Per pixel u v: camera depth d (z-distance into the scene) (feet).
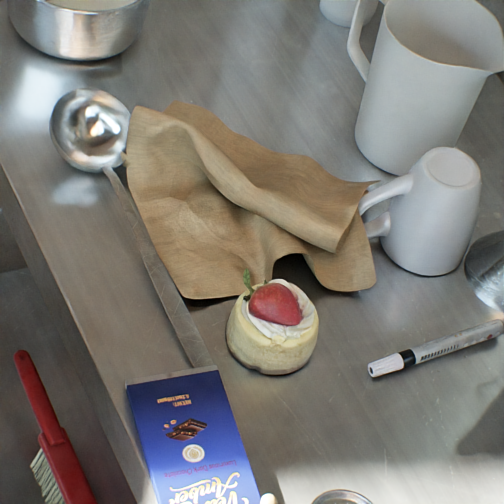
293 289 4.203
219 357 4.206
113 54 4.902
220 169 4.435
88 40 4.788
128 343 4.180
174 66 4.979
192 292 4.303
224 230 4.512
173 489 3.852
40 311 6.703
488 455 4.150
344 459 4.053
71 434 6.301
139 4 4.782
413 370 4.302
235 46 5.103
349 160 4.833
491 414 4.248
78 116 4.644
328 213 4.444
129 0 4.993
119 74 4.904
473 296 4.537
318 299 4.416
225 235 4.507
